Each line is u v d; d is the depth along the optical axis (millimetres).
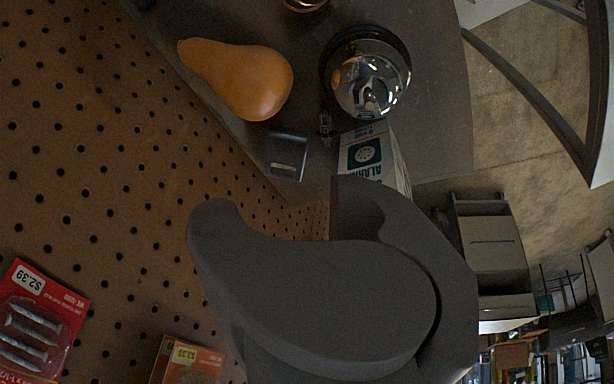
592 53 101
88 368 120
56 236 132
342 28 176
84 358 121
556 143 843
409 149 248
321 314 52
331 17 171
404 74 159
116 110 187
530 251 1597
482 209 1273
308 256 71
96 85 173
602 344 1378
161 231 205
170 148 231
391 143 202
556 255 1514
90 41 169
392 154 192
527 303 761
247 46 179
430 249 65
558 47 541
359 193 110
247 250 76
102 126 175
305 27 184
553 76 638
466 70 164
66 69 150
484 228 1129
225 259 73
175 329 190
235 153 311
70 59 153
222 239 84
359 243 73
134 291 171
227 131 307
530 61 659
